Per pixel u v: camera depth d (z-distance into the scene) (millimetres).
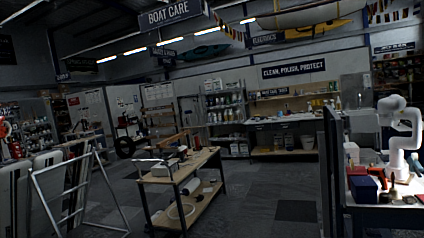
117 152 6719
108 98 7844
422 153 2223
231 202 3234
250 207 3021
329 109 1542
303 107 4666
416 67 8281
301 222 2519
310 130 4728
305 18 5677
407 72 8207
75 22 11064
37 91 10155
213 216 2939
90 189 4526
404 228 1189
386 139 2734
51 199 2473
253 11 10396
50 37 11290
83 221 3177
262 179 3845
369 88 4051
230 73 5154
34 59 10635
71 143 5311
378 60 8464
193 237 2557
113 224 3066
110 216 3303
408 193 1248
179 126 5951
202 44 11670
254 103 4923
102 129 8081
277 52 10357
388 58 8361
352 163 1274
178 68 12281
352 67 4205
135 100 9110
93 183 4866
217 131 5560
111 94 7984
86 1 9235
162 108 5819
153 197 3769
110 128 7980
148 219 2520
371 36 8818
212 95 5427
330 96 4427
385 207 1168
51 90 11337
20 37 10091
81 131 7859
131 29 13103
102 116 8022
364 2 5124
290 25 6061
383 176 1311
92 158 2791
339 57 4258
